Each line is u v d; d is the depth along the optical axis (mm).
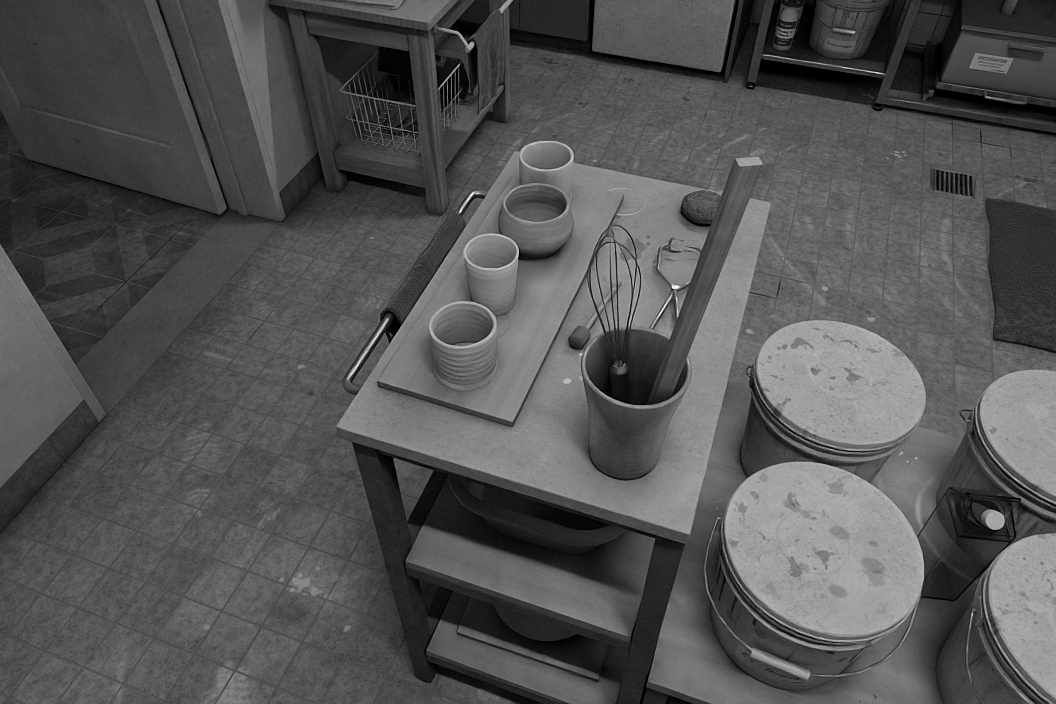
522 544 1268
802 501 1147
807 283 2443
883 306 2374
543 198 1219
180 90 2353
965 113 3037
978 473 1265
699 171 2845
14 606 1744
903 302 2385
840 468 1277
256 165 2507
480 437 989
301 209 2702
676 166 2867
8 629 1709
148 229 2632
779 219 2657
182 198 2688
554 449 976
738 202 629
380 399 1030
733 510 1135
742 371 2201
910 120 3070
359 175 2835
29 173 2850
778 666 1111
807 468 1185
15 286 1741
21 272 2489
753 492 1157
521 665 1486
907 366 1322
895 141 2972
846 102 3161
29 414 1863
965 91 3044
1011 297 2384
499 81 2560
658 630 1109
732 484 1458
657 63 3380
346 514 1898
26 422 1861
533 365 1054
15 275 1734
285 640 1691
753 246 1236
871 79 3283
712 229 655
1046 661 990
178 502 1922
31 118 2714
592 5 3284
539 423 1003
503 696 1611
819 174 2831
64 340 2289
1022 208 2677
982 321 2330
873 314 2351
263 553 1829
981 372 2196
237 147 2479
